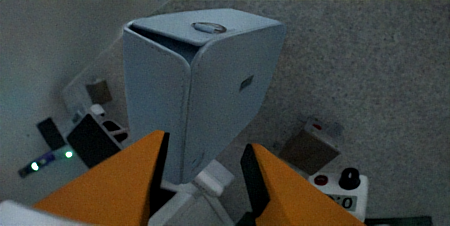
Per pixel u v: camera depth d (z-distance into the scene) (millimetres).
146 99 104
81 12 684
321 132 192
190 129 108
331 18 158
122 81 346
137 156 61
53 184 532
